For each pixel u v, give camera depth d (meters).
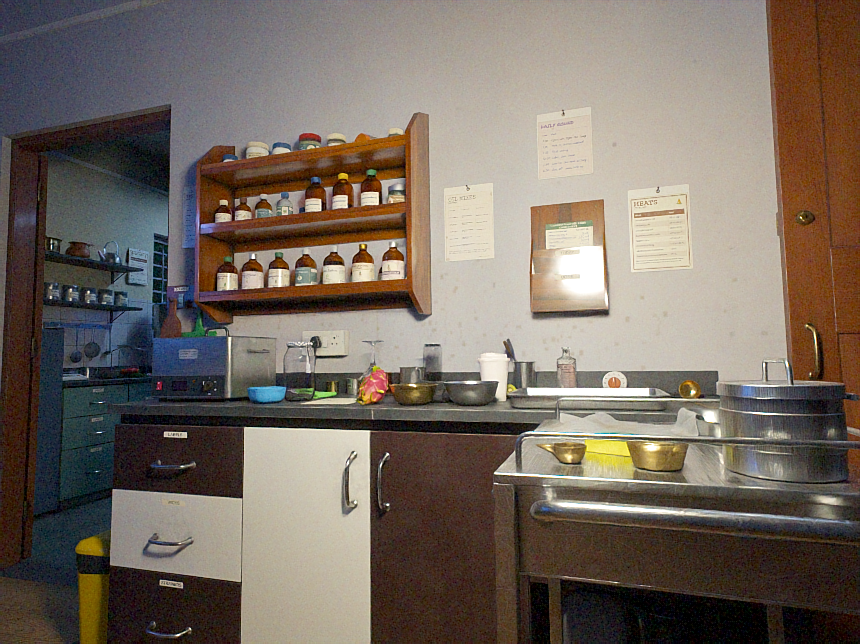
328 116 2.109
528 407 1.281
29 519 2.705
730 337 1.614
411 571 1.333
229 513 1.511
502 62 1.899
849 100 1.438
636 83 1.750
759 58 1.643
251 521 1.487
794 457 0.569
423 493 1.337
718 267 1.638
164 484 1.588
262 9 2.244
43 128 2.607
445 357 1.891
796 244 1.446
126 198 4.788
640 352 1.690
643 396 1.199
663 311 1.677
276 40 2.211
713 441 0.574
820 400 0.570
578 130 1.793
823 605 0.549
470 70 1.935
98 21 2.536
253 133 2.216
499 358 1.500
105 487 3.818
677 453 0.625
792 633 1.518
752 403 0.596
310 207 1.909
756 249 1.609
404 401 1.403
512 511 0.628
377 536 1.367
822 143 1.446
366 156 1.875
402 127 2.004
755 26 1.652
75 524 3.246
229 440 1.528
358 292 1.797
